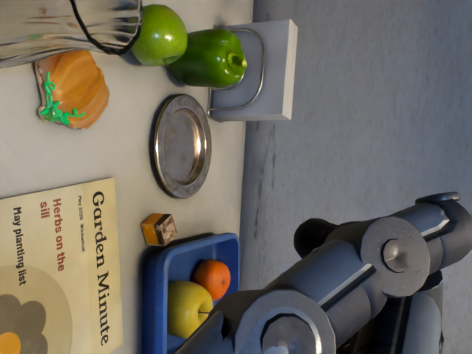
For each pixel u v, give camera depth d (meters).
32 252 0.539
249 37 0.835
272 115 0.805
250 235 0.982
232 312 0.110
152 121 0.718
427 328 0.129
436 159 0.847
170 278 0.763
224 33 0.704
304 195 0.940
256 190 0.983
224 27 0.858
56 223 0.565
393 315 0.130
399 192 0.868
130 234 0.683
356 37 0.919
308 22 0.961
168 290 0.721
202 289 0.727
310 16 0.960
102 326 0.637
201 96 0.831
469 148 0.828
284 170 0.961
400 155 0.872
